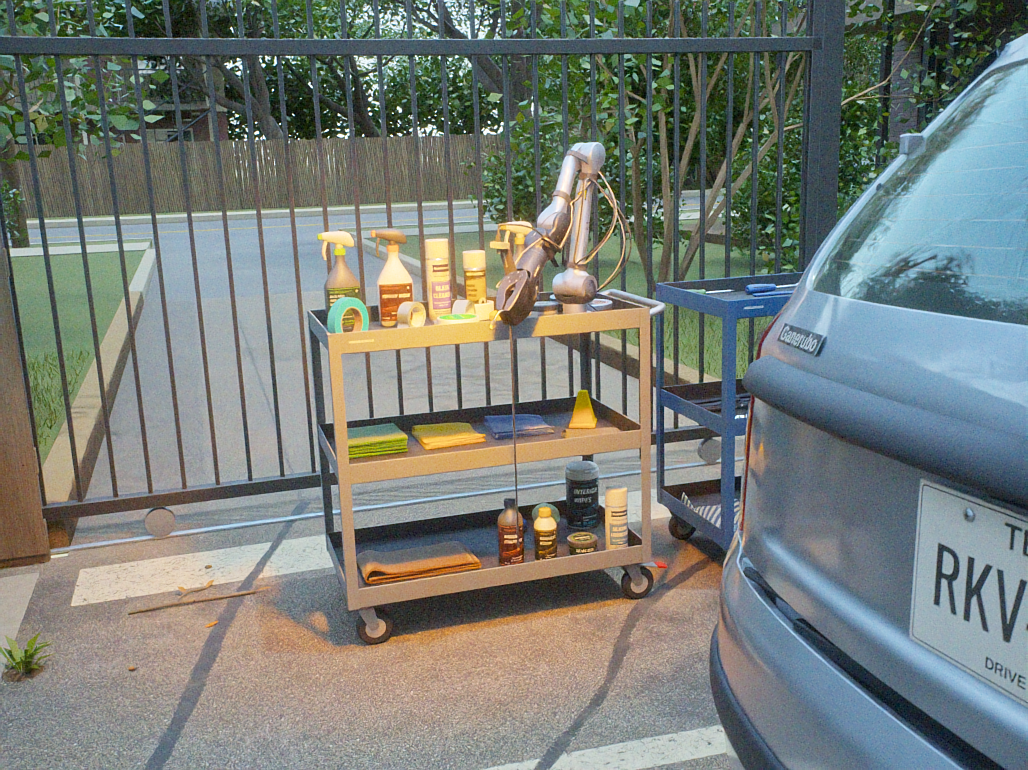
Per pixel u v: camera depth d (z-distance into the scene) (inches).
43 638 113.76
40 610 121.00
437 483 162.08
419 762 87.60
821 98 161.26
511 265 100.93
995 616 33.45
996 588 33.35
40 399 212.21
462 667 103.44
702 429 164.04
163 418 210.78
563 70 146.14
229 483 143.90
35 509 133.50
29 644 107.36
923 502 36.45
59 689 102.51
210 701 98.91
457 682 100.54
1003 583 33.05
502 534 113.22
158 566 132.73
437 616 115.09
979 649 34.21
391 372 248.21
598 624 111.73
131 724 95.50
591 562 113.25
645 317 109.06
